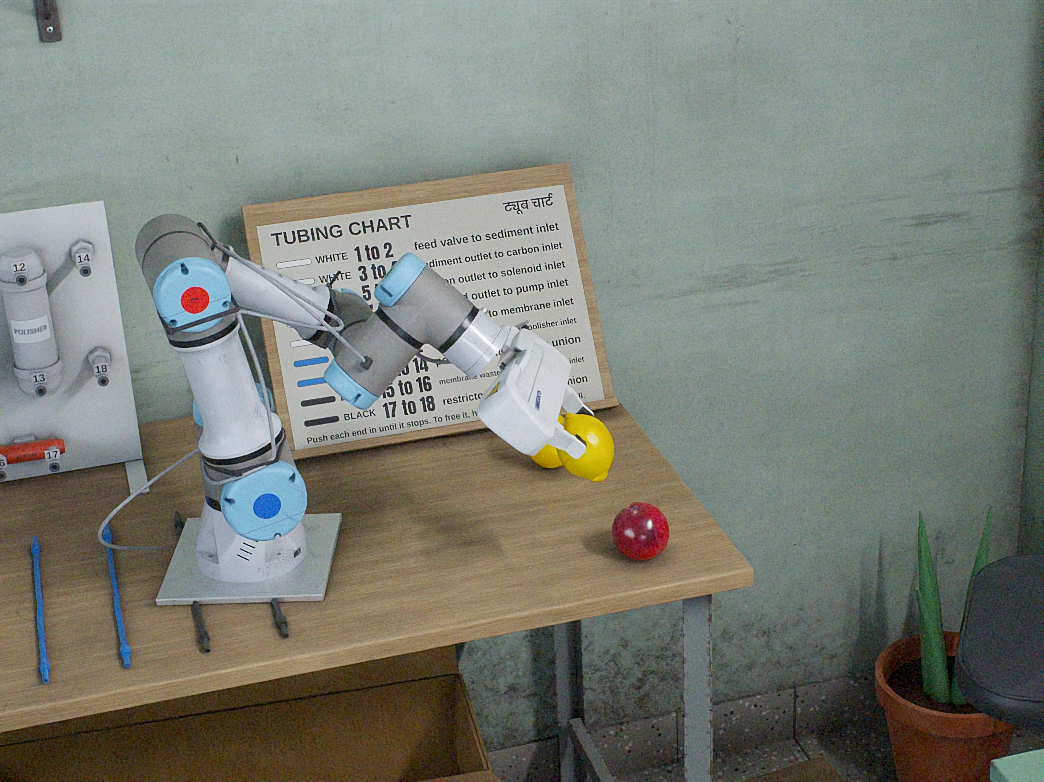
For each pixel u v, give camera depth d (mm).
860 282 2723
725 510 2822
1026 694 1910
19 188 2321
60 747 2455
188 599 2029
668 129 2538
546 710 2879
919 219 2708
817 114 2593
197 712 2478
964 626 2030
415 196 2415
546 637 2823
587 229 2565
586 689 2885
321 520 2179
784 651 2964
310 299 1962
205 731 2492
